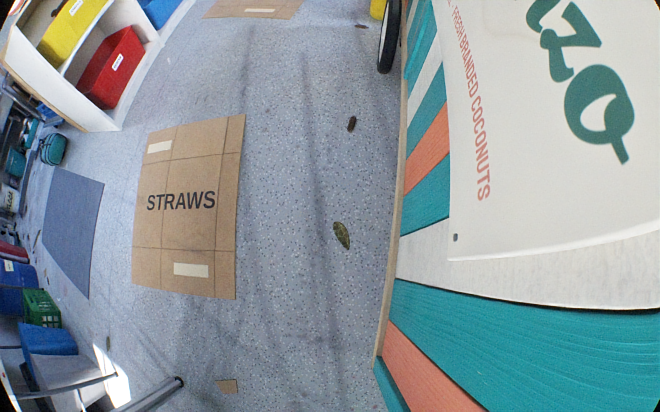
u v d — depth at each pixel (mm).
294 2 926
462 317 176
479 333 144
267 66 828
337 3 929
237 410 560
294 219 700
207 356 600
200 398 560
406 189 454
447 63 252
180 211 696
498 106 144
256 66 830
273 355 612
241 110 783
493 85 150
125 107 780
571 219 71
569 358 55
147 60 812
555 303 79
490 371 115
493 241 141
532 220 102
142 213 693
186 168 730
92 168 744
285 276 664
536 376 72
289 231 693
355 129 765
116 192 716
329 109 781
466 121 202
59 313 543
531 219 103
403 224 440
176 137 758
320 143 753
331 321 638
